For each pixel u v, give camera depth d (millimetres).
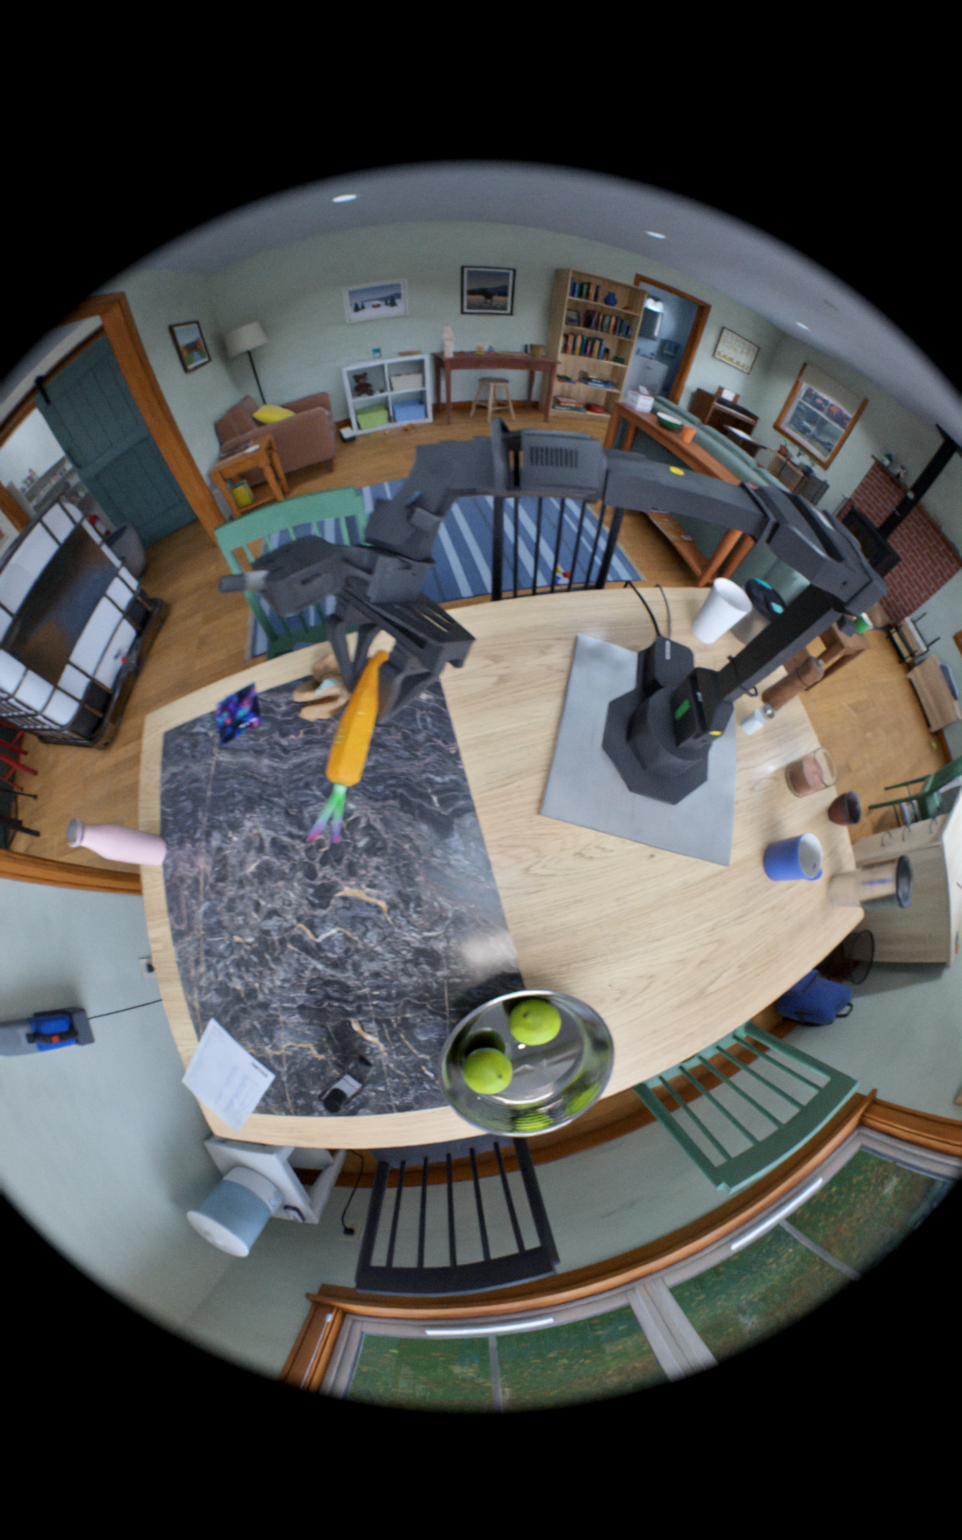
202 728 567
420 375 1786
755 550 1203
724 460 1056
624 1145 807
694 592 687
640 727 507
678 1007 454
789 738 589
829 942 469
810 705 1500
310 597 176
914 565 1207
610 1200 554
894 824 1310
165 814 519
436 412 2407
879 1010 625
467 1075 375
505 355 1653
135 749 1345
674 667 545
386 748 560
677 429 1191
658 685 540
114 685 1349
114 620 1179
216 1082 388
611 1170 697
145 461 1137
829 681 1570
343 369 1513
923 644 1401
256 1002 443
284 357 1303
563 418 2440
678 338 1863
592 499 178
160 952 450
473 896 502
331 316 1036
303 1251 367
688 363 1637
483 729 572
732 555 1316
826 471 1680
